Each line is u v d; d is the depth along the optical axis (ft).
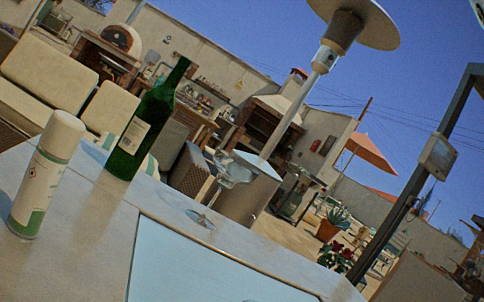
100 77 22.382
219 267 2.136
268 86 26.032
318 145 22.609
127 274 1.407
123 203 2.104
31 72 6.662
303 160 23.506
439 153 8.714
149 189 2.675
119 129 7.321
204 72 24.948
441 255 37.321
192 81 24.848
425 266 6.806
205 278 1.877
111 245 1.546
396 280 7.035
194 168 6.313
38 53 6.772
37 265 1.056
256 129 24.197
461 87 8.744
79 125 1.126
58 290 1.018
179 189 6.349
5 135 5.490
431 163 8.827
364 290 14.362
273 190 7.769
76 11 51.332
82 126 1.142
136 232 1.944
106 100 7.295
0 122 5.417
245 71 25.475
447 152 8.669
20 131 5.590
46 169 1.097
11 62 6.482
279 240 14.538
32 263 1.045
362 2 6.684
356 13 7.363
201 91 25.138
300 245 15.907
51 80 6.838
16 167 1.574
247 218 7.661
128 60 19.905
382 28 7.226
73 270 1.180
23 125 5.551
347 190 63.617
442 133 8.766
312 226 23.621
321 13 8.601
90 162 2.391
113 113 7.314
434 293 6.571
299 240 16.836
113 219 1.813
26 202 1.102
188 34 24.122
